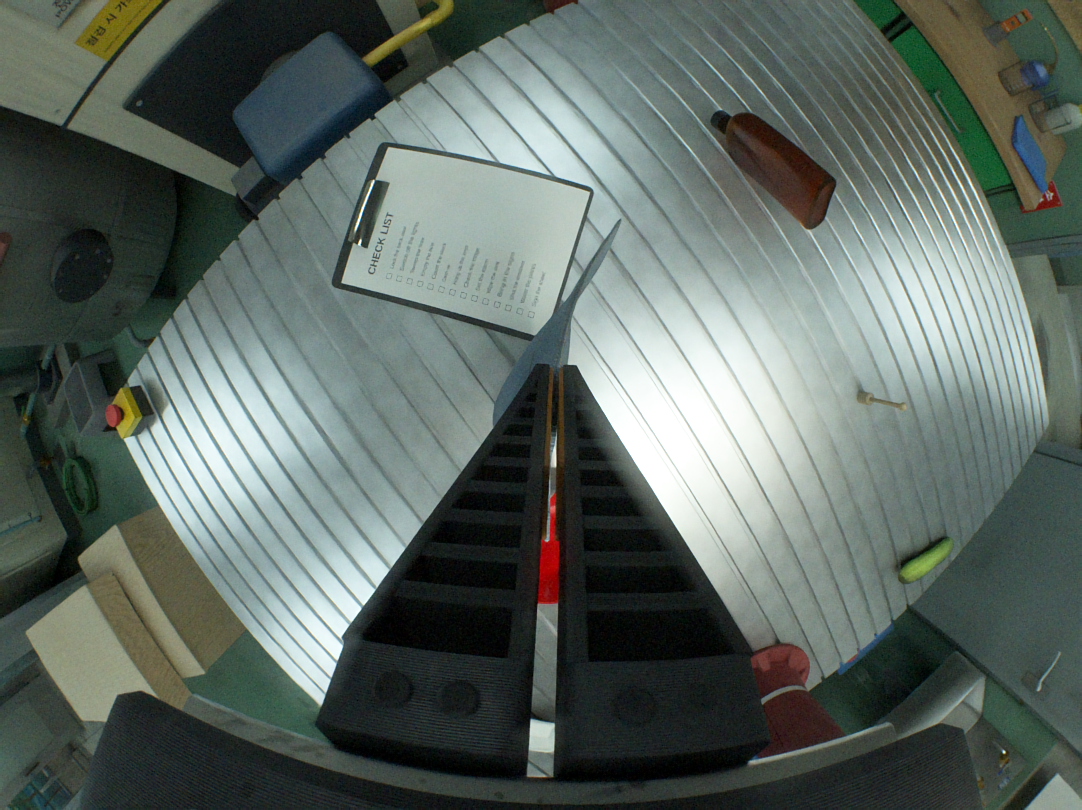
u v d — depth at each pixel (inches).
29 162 16.44
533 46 20.37
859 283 22.35
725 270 22.25
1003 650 28.27
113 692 32.18
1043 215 24.35
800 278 22.16
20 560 40.30
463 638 2.25
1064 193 18.96
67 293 28.32
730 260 22.61
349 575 25.29
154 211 38.50
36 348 53.95
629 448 23.78
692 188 21.61
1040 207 24.17
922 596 47.78
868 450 23.55
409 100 21.03
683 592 2.14
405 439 23.93
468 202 21.83
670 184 21.61
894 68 19.03
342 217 22.16
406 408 23.68
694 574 2.24
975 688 26.70
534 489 2.94
